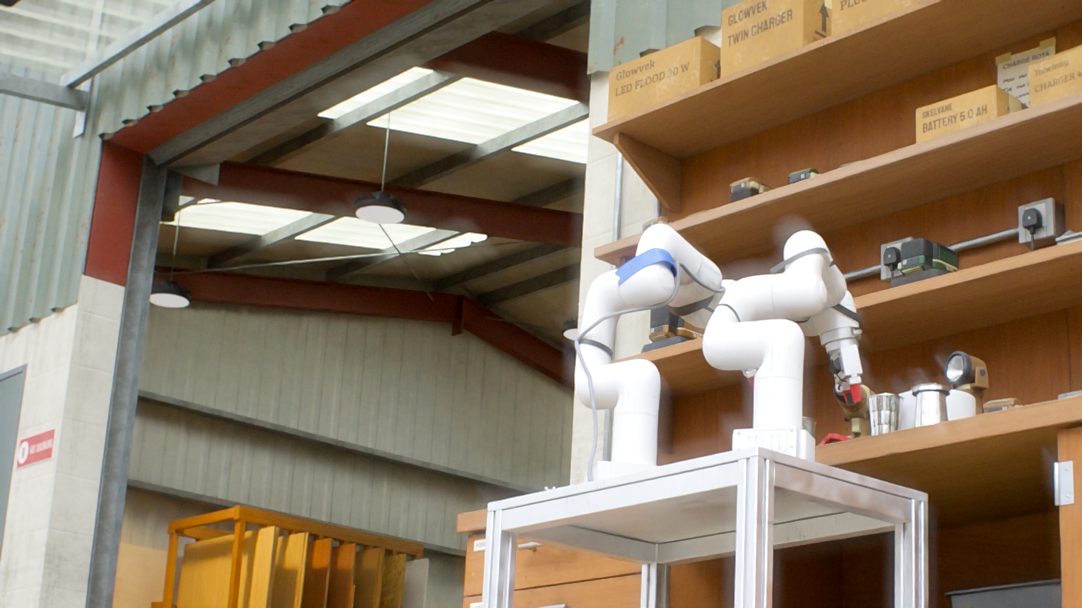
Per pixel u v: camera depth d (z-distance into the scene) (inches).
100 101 279.98
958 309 138.70
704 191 170.71
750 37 157.60
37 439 266.58
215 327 538.11
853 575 146.66
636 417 121.11
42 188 288.55
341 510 561.04
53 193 282.31
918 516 111.17
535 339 631.65
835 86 156.87
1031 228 138.51
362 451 564.61
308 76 253.51
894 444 117.40
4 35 316.46
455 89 406.32
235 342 542.61
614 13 188.52
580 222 513.81
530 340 631.48
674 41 180.37
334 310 567.76
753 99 160.08
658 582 127.25
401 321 593.32
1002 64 147.98
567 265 588.05
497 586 116.69
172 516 514.54
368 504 568.89
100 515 266.22
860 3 148.37
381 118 421.92
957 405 122.26
